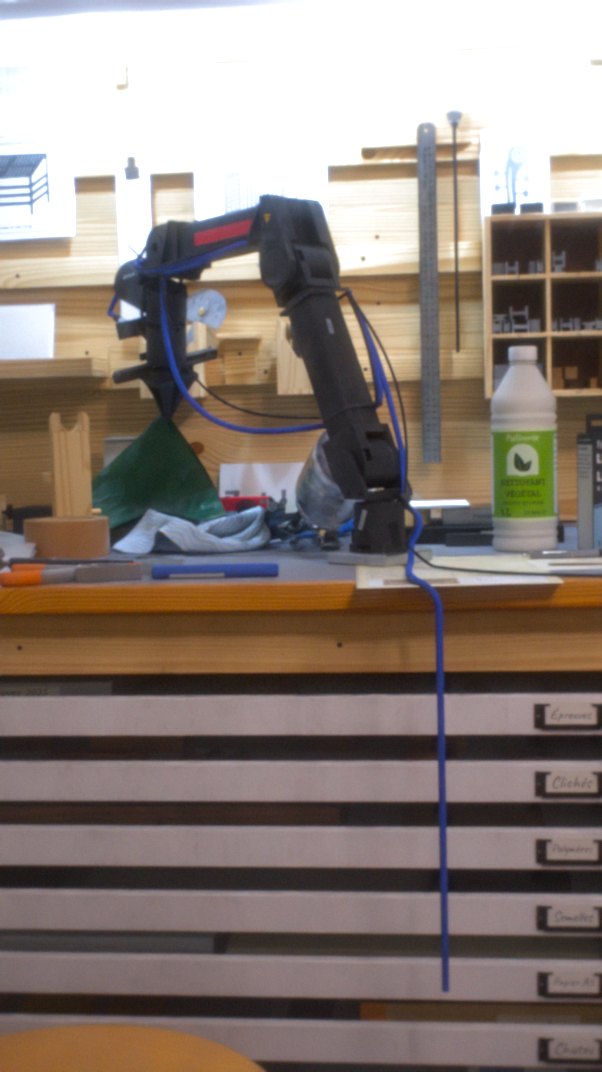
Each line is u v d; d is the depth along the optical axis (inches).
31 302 90.60
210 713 59.61
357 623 58.47
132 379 76.72
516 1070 62.58
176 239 73.13
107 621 59.57
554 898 58.78
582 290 86.07
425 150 85.88
